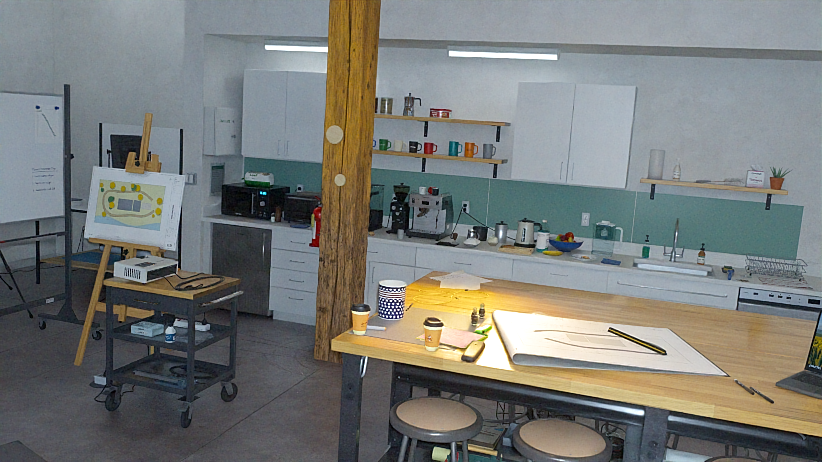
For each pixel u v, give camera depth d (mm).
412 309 3353
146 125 4998
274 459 3879
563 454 2487
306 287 6272
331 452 4003
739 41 4919
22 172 5117
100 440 3968
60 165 5432
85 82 7847
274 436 4154
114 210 5002
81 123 7931
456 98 6283
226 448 3970
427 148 6234
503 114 6166
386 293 3134
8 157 4995
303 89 6385
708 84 5618
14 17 7421
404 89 6427
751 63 5503
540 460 2485
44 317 5738
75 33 7813
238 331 6077
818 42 4768
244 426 4260
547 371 2624
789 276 5452
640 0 5092
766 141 5533
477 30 5492
